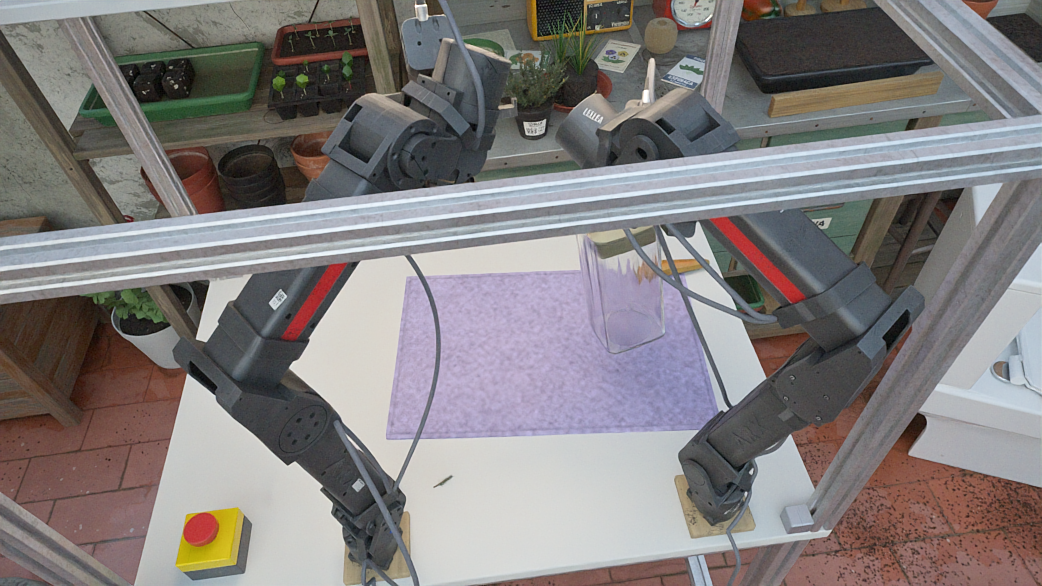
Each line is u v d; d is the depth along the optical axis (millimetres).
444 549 896
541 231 431
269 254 426
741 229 557
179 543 922
